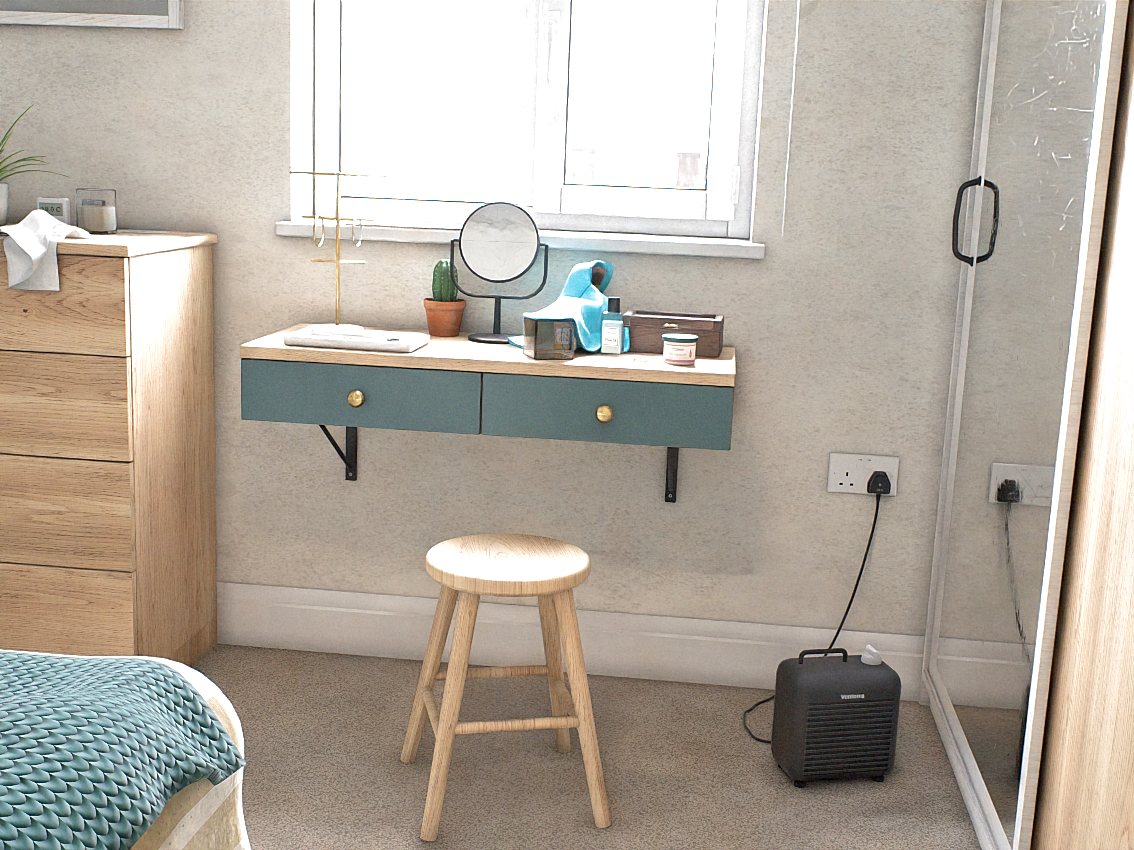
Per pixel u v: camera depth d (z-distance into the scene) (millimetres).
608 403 2553
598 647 3030
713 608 2999
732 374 2513
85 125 2962
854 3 2722
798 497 2928
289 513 3077
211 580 3077
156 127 2944
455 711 2278
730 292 2862
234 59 2895
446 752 2276
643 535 2987
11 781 993
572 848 2273
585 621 3027
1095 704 1774
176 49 2906
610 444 2956
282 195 2939
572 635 2319
